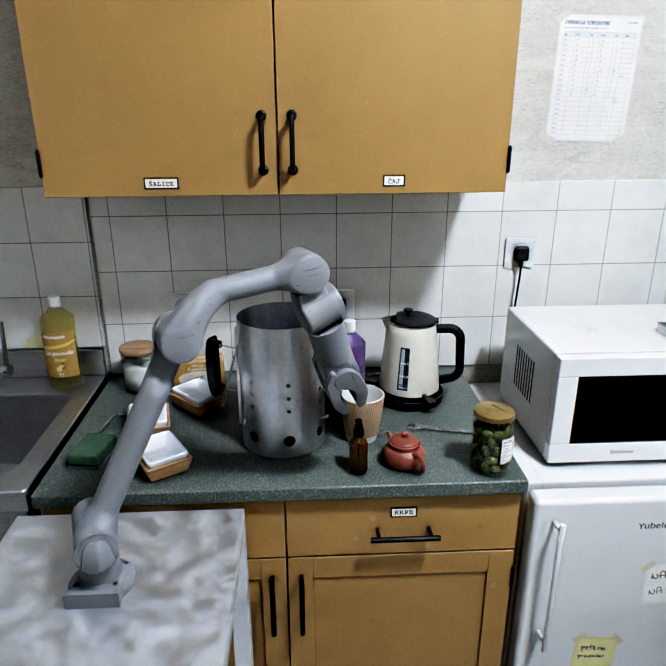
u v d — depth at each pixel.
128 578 1.025
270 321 1.440
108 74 1.246
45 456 1.370
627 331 1.456
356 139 1.310
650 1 1.519
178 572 1.057
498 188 1.359
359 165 1.329
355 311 1.752
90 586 0.994
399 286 1.732
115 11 1.208
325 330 1.040
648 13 1.528
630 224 1.700
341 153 1.319
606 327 1.483
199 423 1.506
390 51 1.254
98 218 1.631
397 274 1.720
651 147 1.641
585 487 1.359
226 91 1.266
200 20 1.220
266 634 1.404
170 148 1.300
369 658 1.451
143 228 1.645
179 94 1.264
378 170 1.334
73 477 1.292
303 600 1.323
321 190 1.344
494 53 1.264
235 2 1.211
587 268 1.738
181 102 1.270
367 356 1.801
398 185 1.345
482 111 1.302
